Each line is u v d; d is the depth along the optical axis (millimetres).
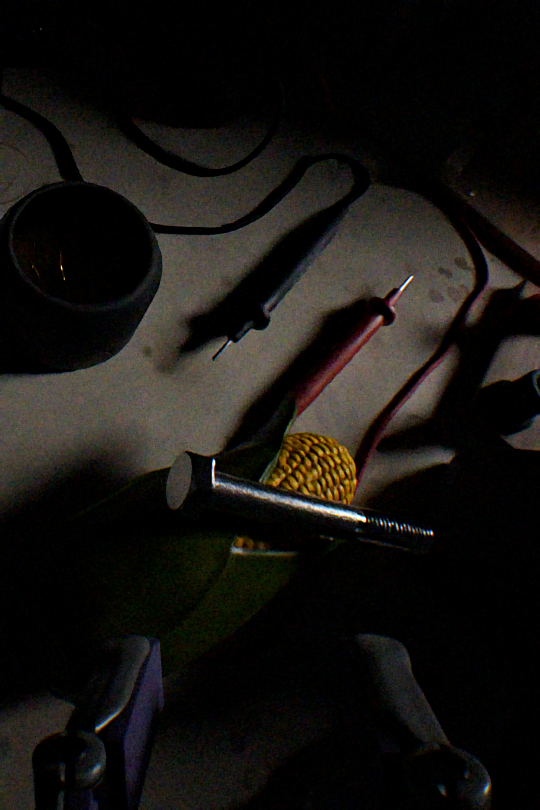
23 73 380
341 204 358
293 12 459
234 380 277
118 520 187
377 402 280
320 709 196
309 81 427
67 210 283
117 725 91
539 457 223
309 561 192
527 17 475
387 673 96
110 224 281
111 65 399
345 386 283
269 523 186
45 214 279
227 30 388
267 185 357
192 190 344
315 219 347
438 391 289
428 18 425
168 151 360
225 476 180
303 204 352
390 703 88
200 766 181
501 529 204
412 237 351
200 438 257
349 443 265
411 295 324
